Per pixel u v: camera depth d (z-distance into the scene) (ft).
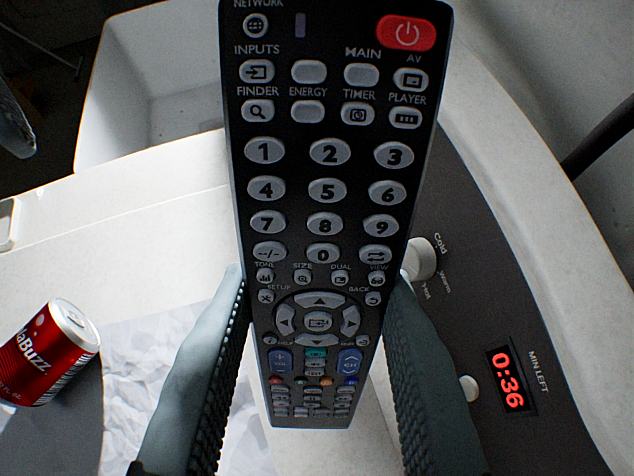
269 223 0.271
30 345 0.701
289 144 0.233
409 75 0.197
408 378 0.251
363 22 0.180
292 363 0.438
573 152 0.782
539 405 0.566
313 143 0.233
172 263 1.058
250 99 0.213
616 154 0.761
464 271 0.761
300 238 0.287
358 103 0.213
